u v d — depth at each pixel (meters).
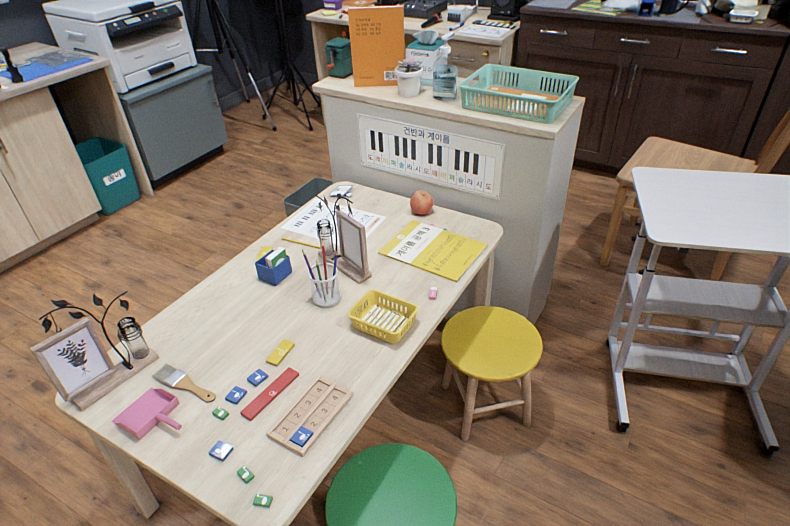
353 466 1.392
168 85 3.026
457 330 1.762
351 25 1.813
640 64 2.745
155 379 1.343
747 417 1.859
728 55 2.540
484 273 1.893
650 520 1.594
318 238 1.797
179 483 1.123
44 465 1.804
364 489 1.342
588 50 2.833
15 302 2.457
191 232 2.856
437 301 1.533
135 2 2.816
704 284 1.838
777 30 2.395
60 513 1.673
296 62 4.475
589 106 2.993
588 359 2.080
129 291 2.491
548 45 2.921
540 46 2.945
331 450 1.169
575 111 1.724
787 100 2.515
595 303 2.325
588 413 1.888
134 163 3.054
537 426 1.852
